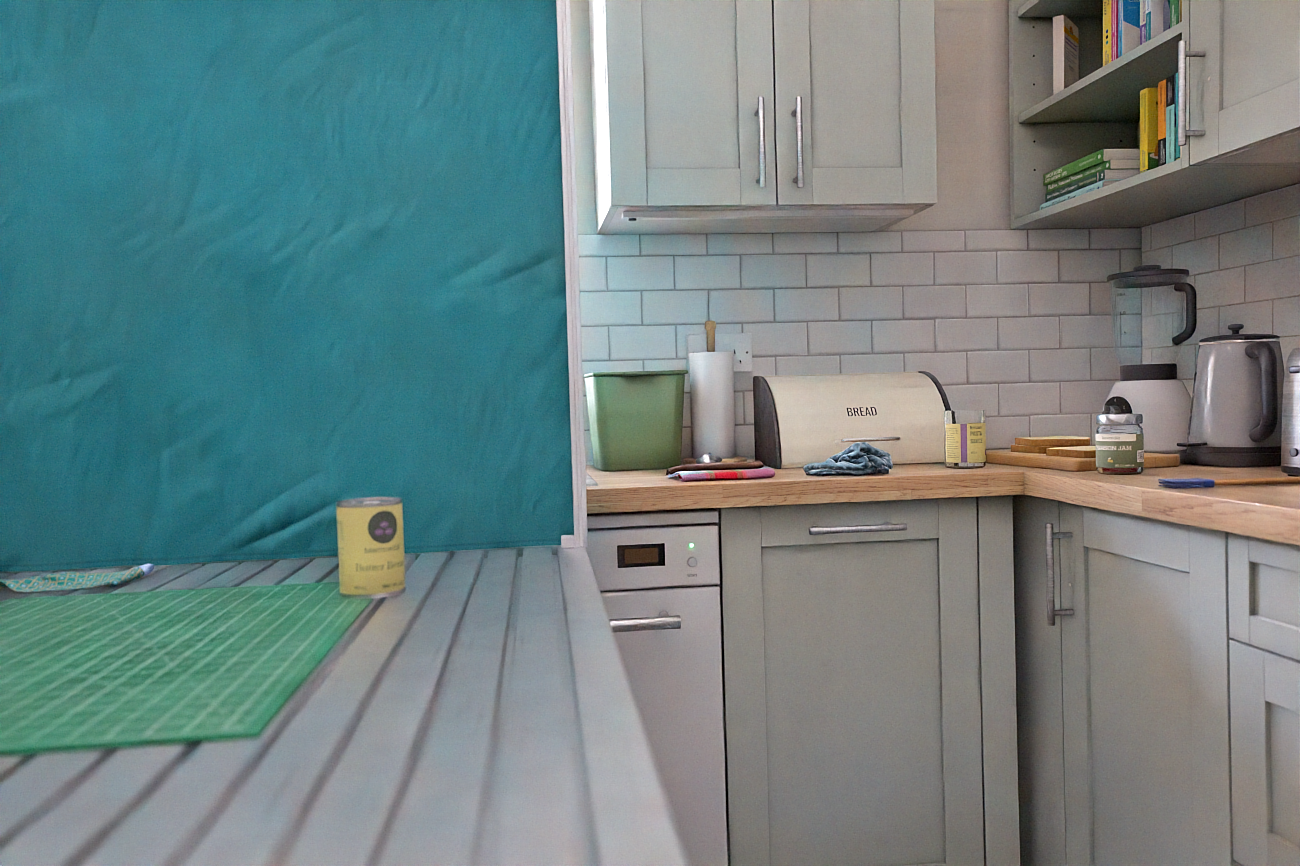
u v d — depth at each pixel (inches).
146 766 25.56
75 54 57.55
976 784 70.38
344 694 31.26
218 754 26.24
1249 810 50.66
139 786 24.22
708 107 76.48
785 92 76.86
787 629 68.61
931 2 78.05
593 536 65.64
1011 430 93.65
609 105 75.22
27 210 57.47
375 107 59.50
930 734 70.16
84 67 57.69
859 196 77.89
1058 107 86.73
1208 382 68.65
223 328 59.22
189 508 59.00
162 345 58.35
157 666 35.00
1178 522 52.62
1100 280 94.21
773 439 77.31
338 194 59.44
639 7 75.25
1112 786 62.80
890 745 69.82
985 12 92.18
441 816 21.83
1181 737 56.06
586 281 88.20
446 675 34.80
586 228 88.32
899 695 69.78
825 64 77.49
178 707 30.08
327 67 59.10
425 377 60.12
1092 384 94.46
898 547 69.39
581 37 87.69
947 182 92.30
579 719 28.15
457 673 33.24
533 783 23.52
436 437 60.32
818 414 77.96
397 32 59.41
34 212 57.51
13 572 62.29
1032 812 72.19
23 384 57.80
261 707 29.78
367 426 60.08
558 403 61.37
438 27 59.63
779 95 76.81
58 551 58.24
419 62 59.57
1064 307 93.84
